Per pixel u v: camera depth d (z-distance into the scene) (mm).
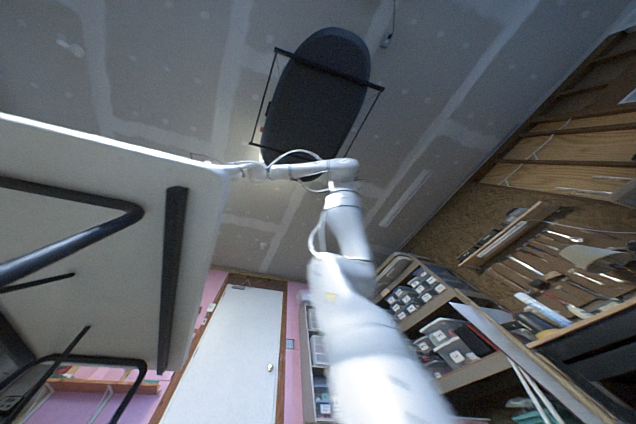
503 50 1638
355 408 125
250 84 1713
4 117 250
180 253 381
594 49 1655
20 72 1613
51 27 1470
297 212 2494
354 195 419
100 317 506
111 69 1622
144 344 597
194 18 1469
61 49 1542
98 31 1491
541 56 1670
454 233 2220
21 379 2699
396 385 128
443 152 2116
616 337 805
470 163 2198
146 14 1448
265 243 2760
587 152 1514
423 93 1796
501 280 1643
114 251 378
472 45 1613
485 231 1921
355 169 506
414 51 1622
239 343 1980
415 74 1712
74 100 1736
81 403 1311
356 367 144
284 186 2281
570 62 1701
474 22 1534
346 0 1442
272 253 2893
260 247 2816
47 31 1482
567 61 1696
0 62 1574
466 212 2180
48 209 321
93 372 1476
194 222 346
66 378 1278
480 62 1679
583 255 1123
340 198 404
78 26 1472
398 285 2342
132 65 1612
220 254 2869
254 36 1537
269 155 1537
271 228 2626
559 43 1625
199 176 298
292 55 1171
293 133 1451
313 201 2410
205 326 2058
